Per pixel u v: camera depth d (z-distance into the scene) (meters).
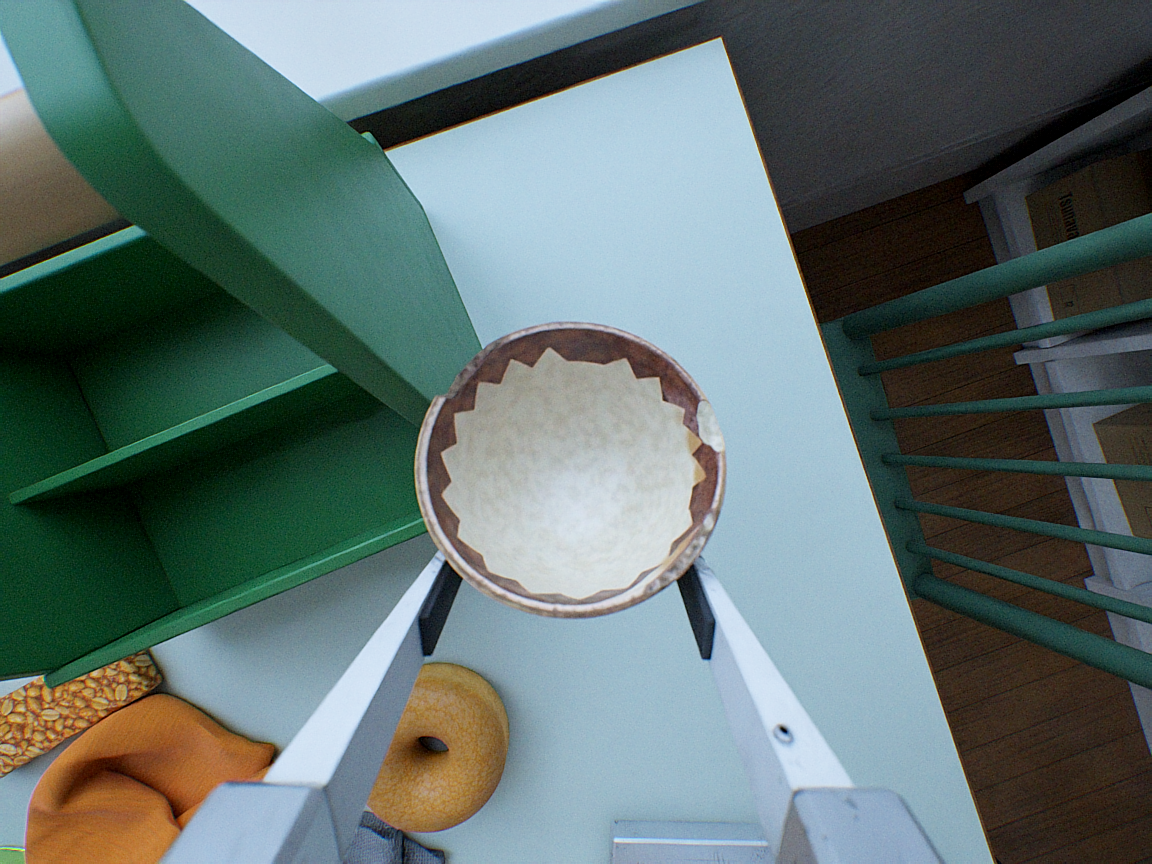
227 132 0.076
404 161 0.282
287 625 0.289
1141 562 1.001
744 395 0.293
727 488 0.295
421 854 0.289
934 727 0.304
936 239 1.047
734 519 0.295
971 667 1.081
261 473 0.278
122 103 0.054
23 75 0.053
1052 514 1.075
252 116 0.089
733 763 0.300
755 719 0.070
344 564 0.215
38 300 0.219
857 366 0.589
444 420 0.109
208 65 0.079
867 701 0.302
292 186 0.094
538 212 0.286
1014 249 0.983
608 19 0.266
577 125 0.285
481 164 0.284
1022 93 0.685
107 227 0.316
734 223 0.290
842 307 1.045
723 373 0.292
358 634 0.291
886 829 0.052
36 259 0.322
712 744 0.300
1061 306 0.957
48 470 0.240
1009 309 1.057
